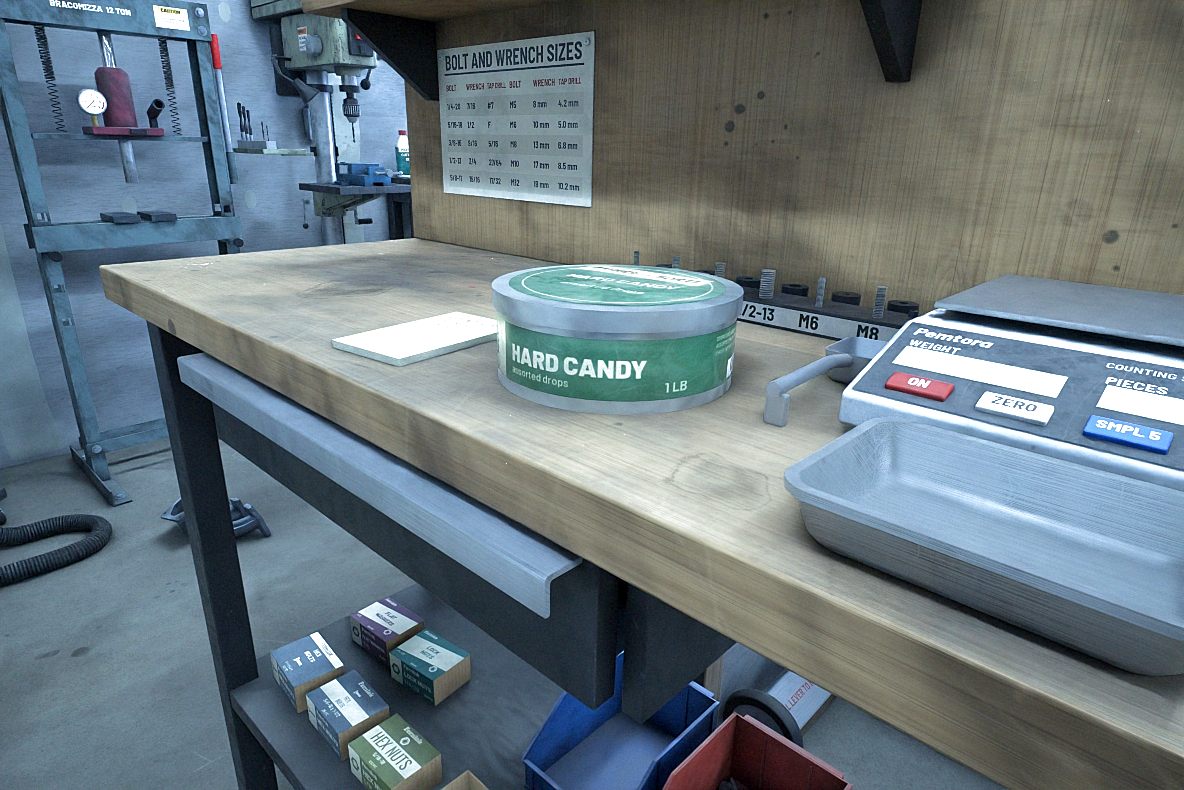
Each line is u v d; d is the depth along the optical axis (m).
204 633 1.582
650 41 0.744
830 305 0.598
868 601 0.243
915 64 0.577
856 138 0.622
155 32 2.055
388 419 0.433
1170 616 0.192
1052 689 0.205
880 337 0.547
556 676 0.391
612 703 0.965
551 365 0.407
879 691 0.241
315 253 0.955
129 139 2.085
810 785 0.799
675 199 0.768
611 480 0.326
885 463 0.328
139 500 2.152
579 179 0.856
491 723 0.966
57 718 1.343
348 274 0.811
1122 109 0.494
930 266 0.605
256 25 2.556
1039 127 0.529
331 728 0.900
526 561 0.344
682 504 0.306
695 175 0.744
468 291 0.733
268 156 2.696
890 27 0.533
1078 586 0.205
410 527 0.412
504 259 0.940
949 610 0.239
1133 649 0.203
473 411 0.406
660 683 0.385
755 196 0.702
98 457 2.226
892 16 0.531
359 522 0.521
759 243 0.711
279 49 2.495
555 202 0.893
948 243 0.591
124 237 2.117
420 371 0.475
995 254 0.569
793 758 0.807
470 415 0.400
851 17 0.602
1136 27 0.479
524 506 0.357
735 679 1.045
